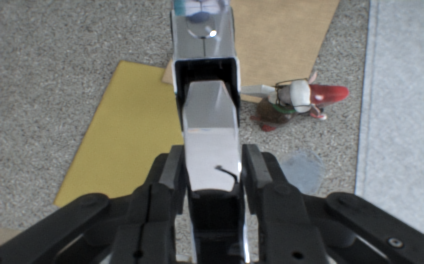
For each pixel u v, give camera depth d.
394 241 0.062
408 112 0.367
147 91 0.412
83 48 0.438
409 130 0.363
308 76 0.387
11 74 0.445
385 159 0.361
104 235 0.082
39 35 0.450
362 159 0.364
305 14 0.399
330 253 0.081
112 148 0.404
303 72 0.389
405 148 0.361
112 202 0.086
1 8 0.467
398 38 0.384
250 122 0.390
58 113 0.425
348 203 0.074
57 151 0.415
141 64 0.419
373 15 0.392
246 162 0.108
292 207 0.075
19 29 0.456
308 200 0.084
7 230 1.341
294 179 0.372
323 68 0.391
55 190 0.406
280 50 0.397
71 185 0.401
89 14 0.446
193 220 0.098
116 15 0.440
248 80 0.396
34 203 0.407
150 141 0.399
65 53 0.440
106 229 0.080
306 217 0.071
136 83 0.415
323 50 0.395
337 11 0.401
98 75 0.427
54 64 0.439
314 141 0.377
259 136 0.386
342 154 0.370
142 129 0.403
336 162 0.369
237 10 0.414
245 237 0.097
